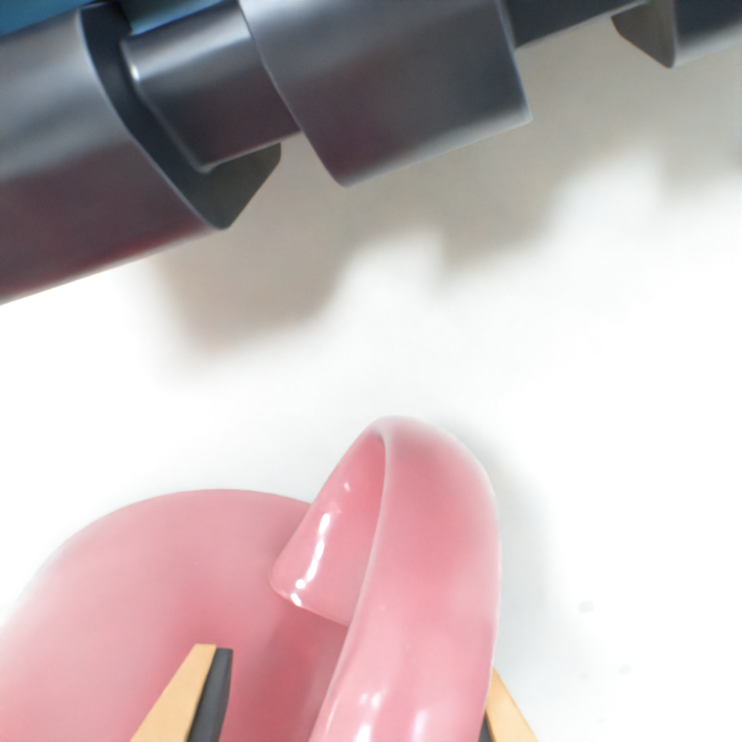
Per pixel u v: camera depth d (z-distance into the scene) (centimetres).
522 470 15.5
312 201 13.7
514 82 8.2
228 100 8.7
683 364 14.6
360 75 7.9
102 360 14.9
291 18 7.5
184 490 15.9
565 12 8.5
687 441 15.2
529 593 16.6
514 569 16.4
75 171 8.3
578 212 13.7
